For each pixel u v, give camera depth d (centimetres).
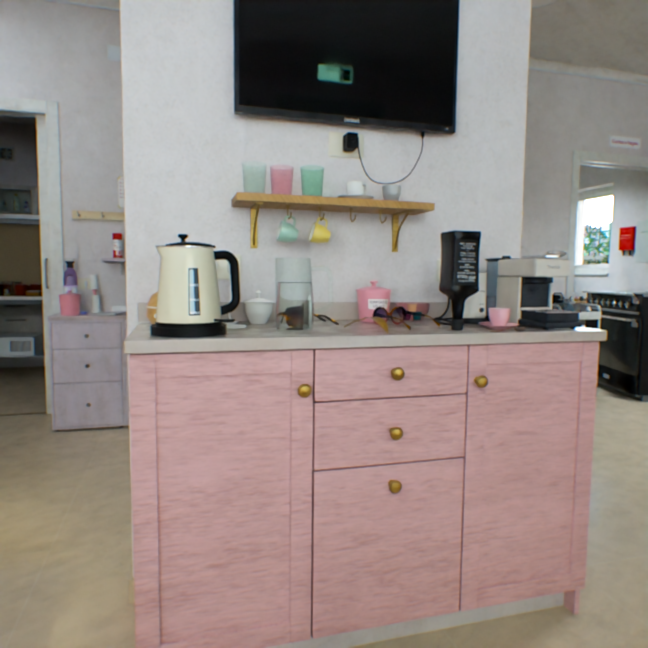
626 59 450.2
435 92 172.1
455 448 142.4
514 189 190.2
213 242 162.5
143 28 151.8
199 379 122.6
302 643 142.0
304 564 133.1
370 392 134.0
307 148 168.1
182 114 156.8
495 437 146.6
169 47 154.2
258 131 163.4
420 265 182.5
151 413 119.5
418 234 181.3
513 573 152.3
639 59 449.9
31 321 562.4
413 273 182.1
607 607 165.2
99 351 342.8
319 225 158.2
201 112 158.2
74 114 362.1
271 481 129.6
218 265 162.7
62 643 146.2
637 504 241.0
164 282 123.0
